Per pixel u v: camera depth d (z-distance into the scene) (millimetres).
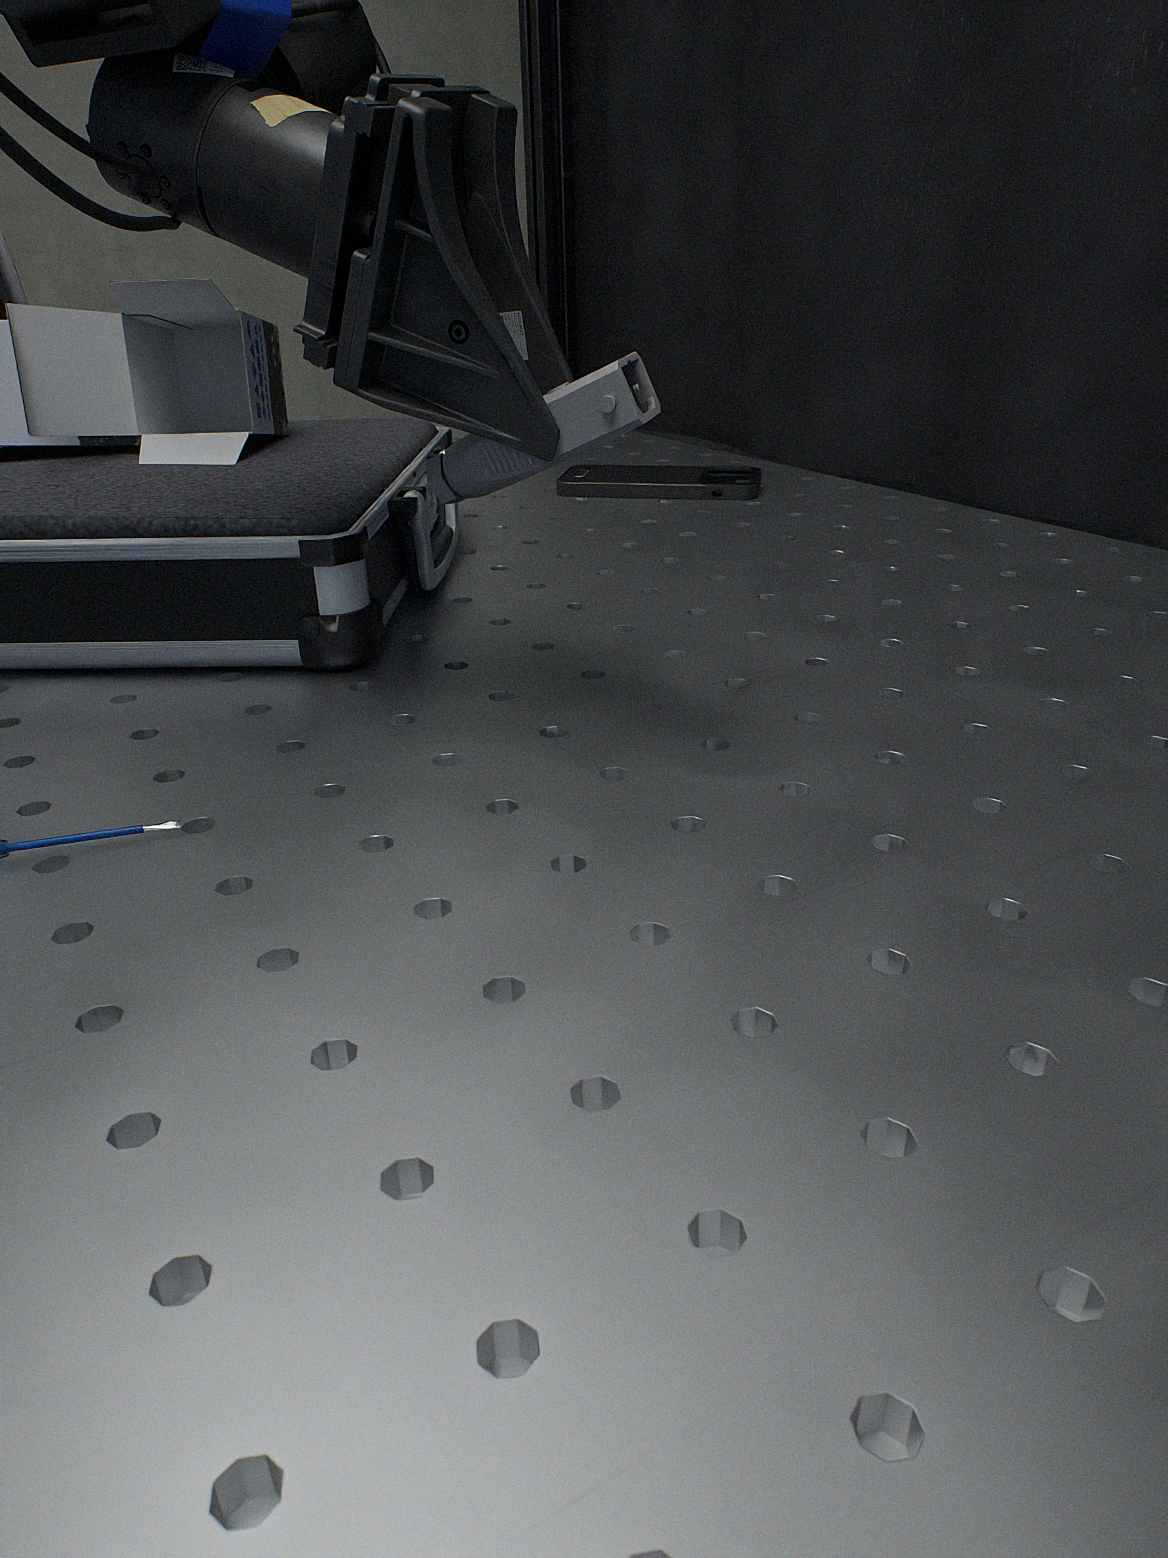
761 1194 240
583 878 361
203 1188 245
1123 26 660
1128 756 434
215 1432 194
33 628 529
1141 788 409
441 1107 266
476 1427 194
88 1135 261
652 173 1086
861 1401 198
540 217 1178
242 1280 223
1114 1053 278
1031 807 398
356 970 318
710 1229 239
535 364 429
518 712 489
